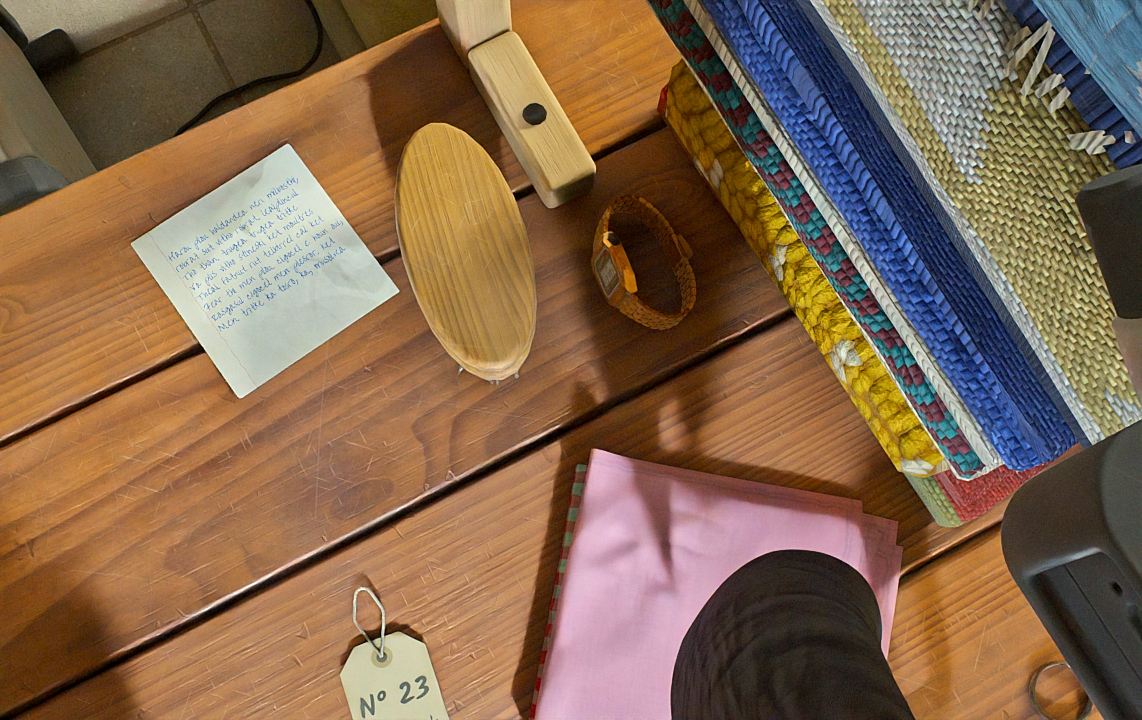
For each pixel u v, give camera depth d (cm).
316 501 57.5
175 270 60.6
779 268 52.2
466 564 56.8
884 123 36.5
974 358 38.3
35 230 61.2
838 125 39.3
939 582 56.8
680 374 59.8
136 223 61.4
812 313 51.3
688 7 45.9
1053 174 30.8
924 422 42.9
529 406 58.9
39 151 86.1
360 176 62.2
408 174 57.3
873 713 29.0
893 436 49.8
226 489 57.6
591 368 59.5
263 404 58.8
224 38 122.5
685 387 59.3
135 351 59.5
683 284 60.2
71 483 57.6
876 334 43.0
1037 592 13.2
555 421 58.7
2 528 56.9
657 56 64.4
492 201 57.0
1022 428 37.4
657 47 64.6
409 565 56.7
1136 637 12.0
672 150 62.9
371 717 54.6
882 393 49.1
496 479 57.9
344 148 62.7
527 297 55.7
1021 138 31.1
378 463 58.0
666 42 64.7
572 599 55.1
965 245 34.9
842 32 35.1
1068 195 30.6
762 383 59.4
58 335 59.6
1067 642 13.0
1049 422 36.7
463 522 57.3
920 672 55.6
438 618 56.0
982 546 57.3
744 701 37.8
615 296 58.5
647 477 57.4
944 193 33.9
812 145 41.0
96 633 55.7
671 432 58.7
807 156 41.5
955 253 38.1
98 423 58.4
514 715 54.9
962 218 33.6
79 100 120.5
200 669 55.3
